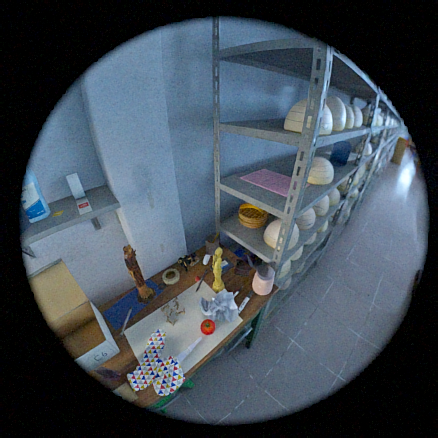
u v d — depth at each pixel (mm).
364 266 1923
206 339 641
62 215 480
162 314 717
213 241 991
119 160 559
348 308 1518
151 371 534
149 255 818
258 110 1049
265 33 808
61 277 548
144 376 518
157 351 595
